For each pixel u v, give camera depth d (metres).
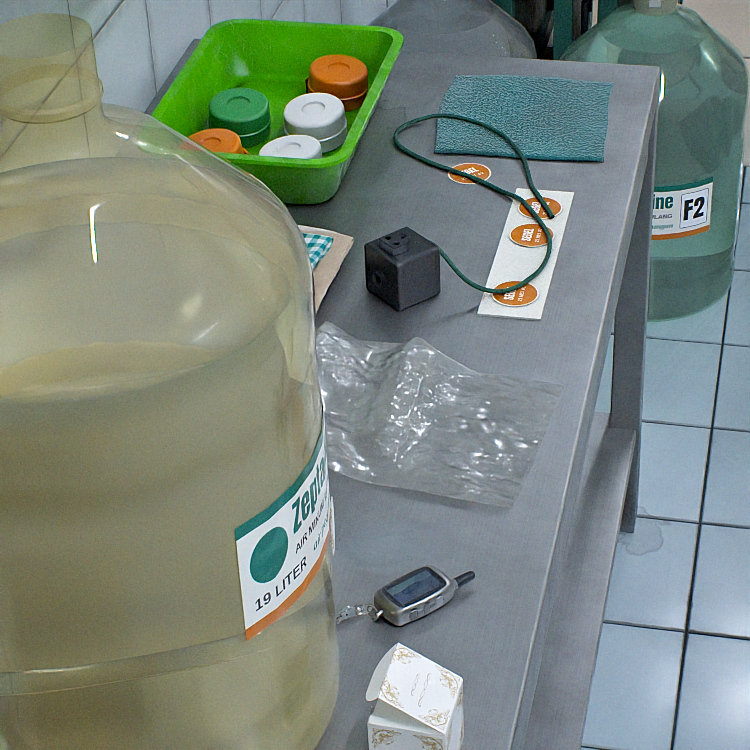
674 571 2.289
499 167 1.852
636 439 2.265
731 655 2.167
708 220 2.643
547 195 1.800
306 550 1.129
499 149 1.875
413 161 1.869
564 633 1.976
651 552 2.319
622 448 2.229
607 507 2.141
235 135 1.833
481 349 1.597
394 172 1.852
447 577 1.342
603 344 1.635
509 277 1.684
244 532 1.065
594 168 1.843
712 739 2.062
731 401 2.565
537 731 1.864
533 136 1.896
